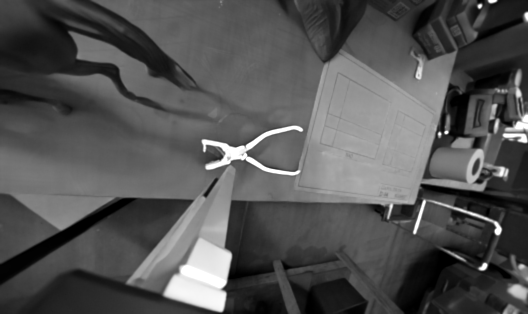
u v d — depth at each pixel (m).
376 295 1.161
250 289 1.083
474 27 0.234
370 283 1.273
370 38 0.246
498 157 1.085
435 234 2.535
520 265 2.425
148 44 0.091
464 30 0.240
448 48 0.272
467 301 1.560
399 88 0.291
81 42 0.130
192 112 0.174
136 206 0.902
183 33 0.157
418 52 0.289
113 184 0.158
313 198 0.262
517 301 1.600
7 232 0.709
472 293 1.636
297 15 0.196
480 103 0.466
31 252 0.284
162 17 0.148
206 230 0.054
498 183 1.078
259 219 1.228
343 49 0.231
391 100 0.288
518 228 1.206
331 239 1.584
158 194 0.176
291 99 0.215
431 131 0.361
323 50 0.211
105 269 0.898
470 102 0.484
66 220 0.562
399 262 2.233
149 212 0.934
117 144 0.154
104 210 0.465
